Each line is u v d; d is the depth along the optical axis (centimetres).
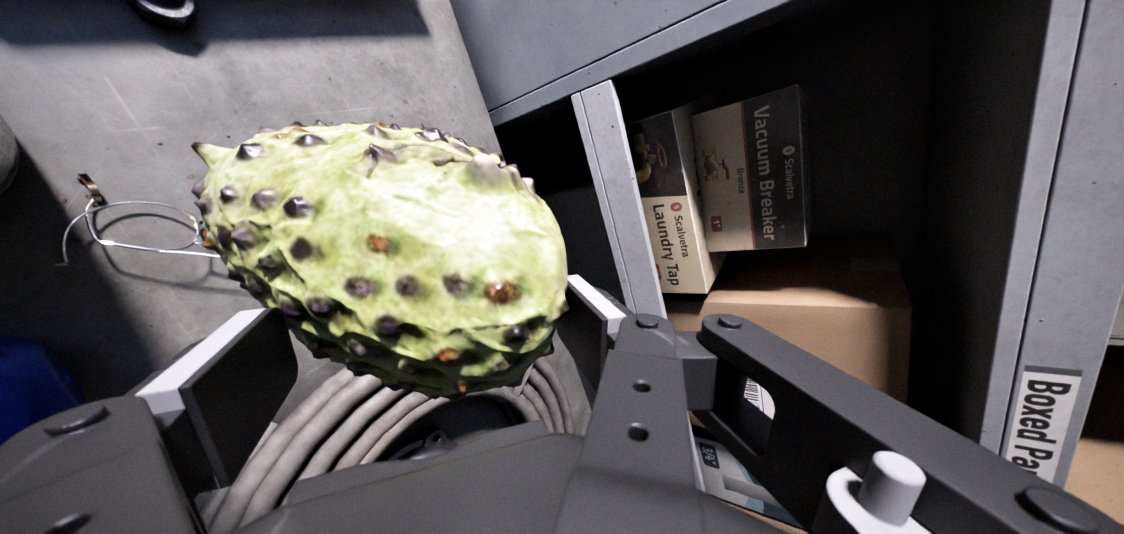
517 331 8.3
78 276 20.7
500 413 45.6
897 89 50.6
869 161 55.8
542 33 37.7
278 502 24.5
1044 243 24.5
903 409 5.3
